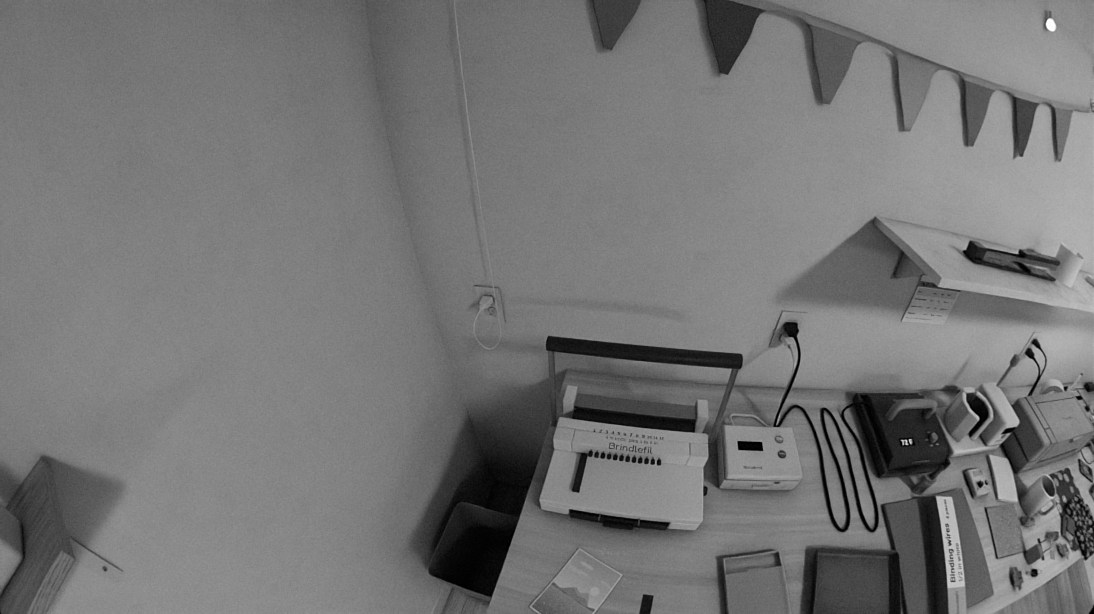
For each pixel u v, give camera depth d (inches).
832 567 16.73
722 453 26.48
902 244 17.66
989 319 20.08
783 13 16.05
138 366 10.44
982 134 13.16
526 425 48.76
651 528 23.03
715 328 31.71
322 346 24.46
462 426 49.43
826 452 25.47
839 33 14.93
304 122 20.13
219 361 15.70
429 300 39.52
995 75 9.93
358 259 27.93
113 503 7.30
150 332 11.27
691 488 23.67
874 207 20.89
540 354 39.62
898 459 20.55
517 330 38.44
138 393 10.28
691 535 22.37
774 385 33.56
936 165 16.73
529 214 30.32
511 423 49.49
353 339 27.93
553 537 23.75
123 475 8.41
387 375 32.71
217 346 15.59
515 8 20.81
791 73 18.24
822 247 24.31
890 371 28.07
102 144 7.32
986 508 12.98
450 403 45.69
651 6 18.66
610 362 37.58
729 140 22.45
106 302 8.72
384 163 29.52
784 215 24.08
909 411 23.71
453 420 46.67
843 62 15.98
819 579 16.36
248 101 15.36
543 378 41.84
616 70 21.94
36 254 4.76
